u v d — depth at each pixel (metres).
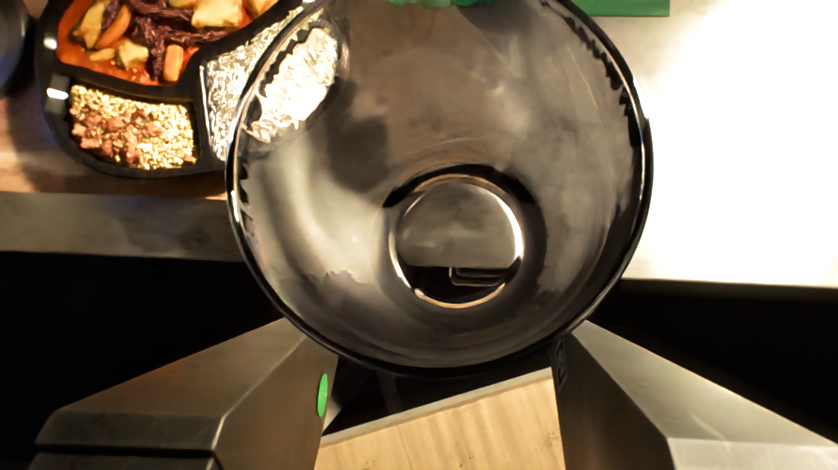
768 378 1.233
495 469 0.475
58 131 0.438
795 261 0.428
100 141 0.435
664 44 0.442
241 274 1.339
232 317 1.337
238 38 0.429
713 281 0.433
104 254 0.474
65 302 1.060
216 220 0.467
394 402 1.149
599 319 1.267
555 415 0.473
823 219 0.428
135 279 1.267
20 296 0.958
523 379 0.508
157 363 1.347
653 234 0.438
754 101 0.435
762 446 0.080
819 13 0.434
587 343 0.131
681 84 0.440
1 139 0.484
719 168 0.435
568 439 0.141
